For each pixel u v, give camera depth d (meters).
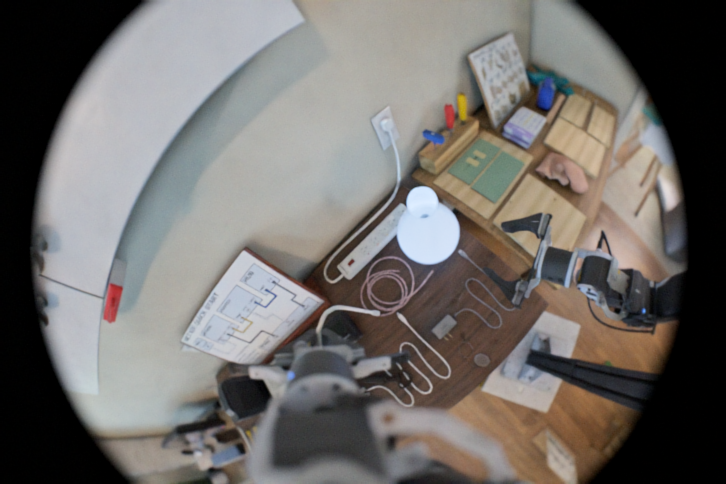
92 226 0.081
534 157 0.512
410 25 0.300
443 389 0.417
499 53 0.440
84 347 0.095
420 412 0.067
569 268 0.194
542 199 0.453
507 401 0.780
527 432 0.634
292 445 0.054
